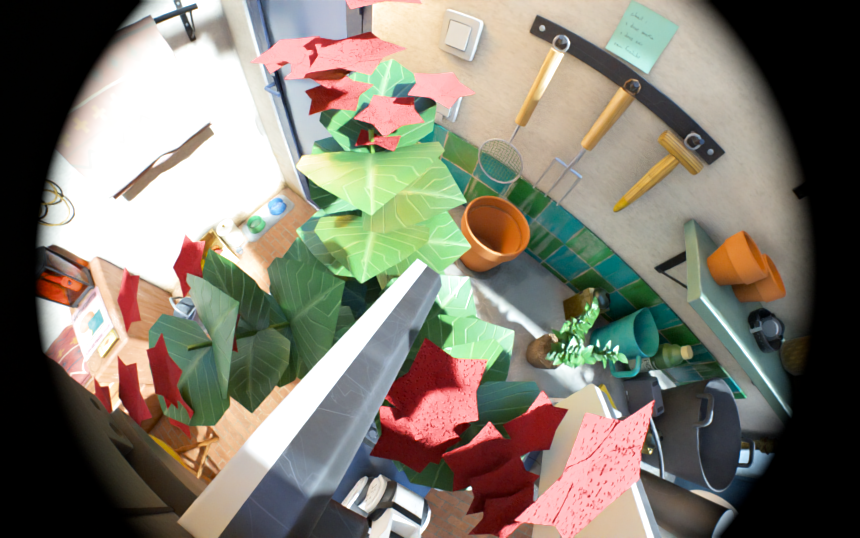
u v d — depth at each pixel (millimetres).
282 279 99
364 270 99
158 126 589
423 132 77
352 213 128
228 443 962
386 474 942
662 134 251
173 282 1179
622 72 248
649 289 469
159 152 661
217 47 672
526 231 533
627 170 352
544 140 424
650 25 181
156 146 637
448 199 86
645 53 210
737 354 223
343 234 104
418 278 53
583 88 307
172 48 529
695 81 190
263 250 1446
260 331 89
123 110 456
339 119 76
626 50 224
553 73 295
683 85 204
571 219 505
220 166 1090
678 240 358
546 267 669
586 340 604
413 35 397
